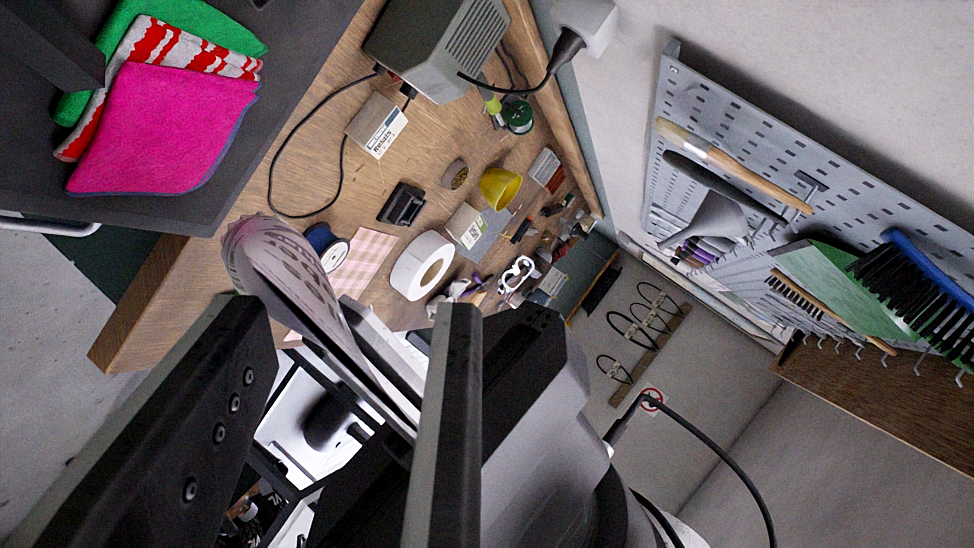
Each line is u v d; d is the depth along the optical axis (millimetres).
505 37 943
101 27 363
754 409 4002
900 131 497
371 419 2666
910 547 1804
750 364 4023
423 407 81
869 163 587
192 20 403
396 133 766
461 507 65
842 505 2303
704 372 4095
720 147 757
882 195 573
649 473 4150
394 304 1300
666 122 675
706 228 902
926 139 483
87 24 355
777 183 740
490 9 668
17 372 1651
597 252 4325
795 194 734
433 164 1015
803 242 791
